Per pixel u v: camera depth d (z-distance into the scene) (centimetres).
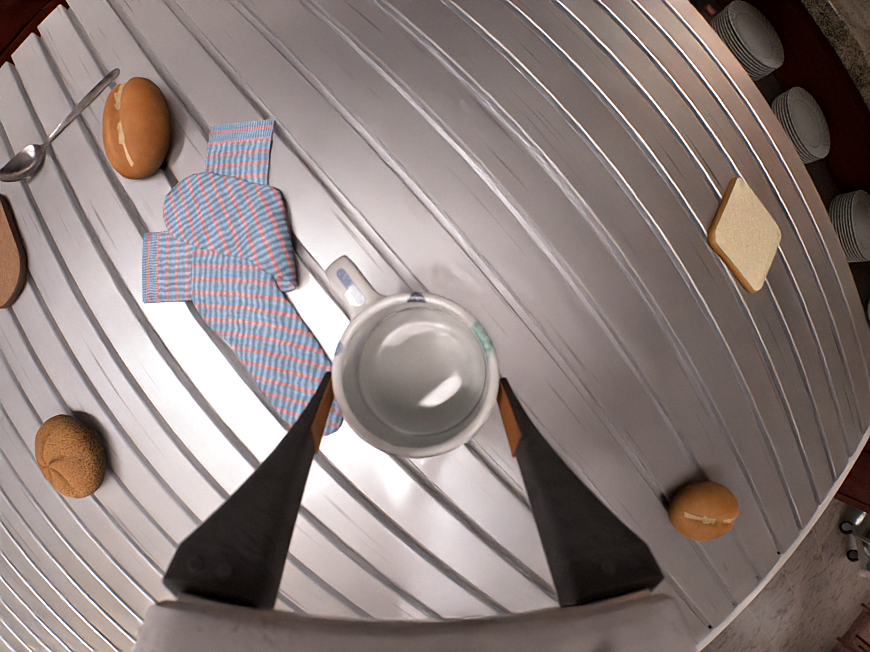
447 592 29.5
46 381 24.6
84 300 25.6
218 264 25.6
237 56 25.5
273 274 24.6
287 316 26.8
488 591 29.9
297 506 10.7
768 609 137.7
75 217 24.3
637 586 7.7
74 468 21.5
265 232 24.9
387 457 28.4
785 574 137.1
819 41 36.0
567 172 29.0
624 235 29.8
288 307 26.7
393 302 16.2
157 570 26.5
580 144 29.1
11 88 22.0
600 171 29.3
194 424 26.6
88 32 23.0
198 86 25.3
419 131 27.6
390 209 27.7
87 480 22.3
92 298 25.0
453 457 29.0
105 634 25.6
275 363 26.8
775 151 32.3
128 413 25.8
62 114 23.4
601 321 31.1
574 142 29.0
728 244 29.8
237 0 25.7
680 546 32.2
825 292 33.5
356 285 17.1
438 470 28.9
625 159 29.6
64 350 24.7
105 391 25.4
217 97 25.6
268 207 25.4
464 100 27.9
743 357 31.9
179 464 26.5
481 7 27.6
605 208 29.5
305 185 26.9
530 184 28.7
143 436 26.0
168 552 26.5
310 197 27.0
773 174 31.8
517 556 30.0
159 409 26.2
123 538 25.9
